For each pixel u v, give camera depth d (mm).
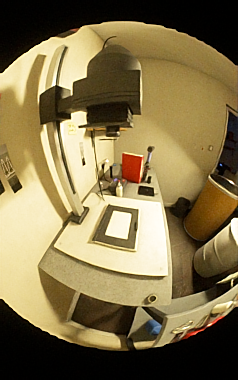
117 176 988
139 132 1086
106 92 120
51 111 174
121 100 126
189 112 778
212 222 795
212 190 781
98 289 213
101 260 306
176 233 1177
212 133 815
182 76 495
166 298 166
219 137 799
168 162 1224
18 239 178
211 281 427
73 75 243
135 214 511
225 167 1544
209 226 837
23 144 193
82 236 394
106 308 396
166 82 624
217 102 523
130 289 219
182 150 1081
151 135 1075
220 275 425
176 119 882
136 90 111
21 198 217
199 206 988
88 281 236
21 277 109
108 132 215
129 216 502
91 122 180
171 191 1477
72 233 400
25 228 222
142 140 1137
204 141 918
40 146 270
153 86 701
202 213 918
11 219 166
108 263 298
